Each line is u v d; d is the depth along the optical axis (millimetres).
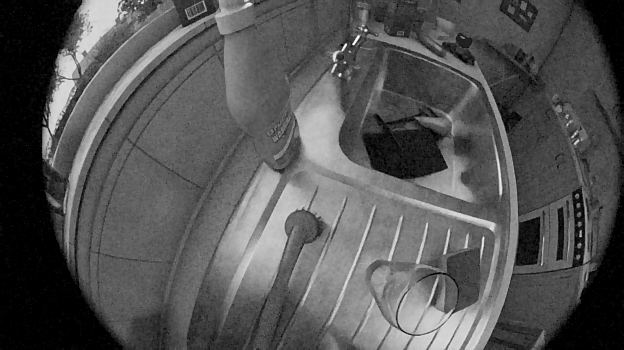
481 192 281
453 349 79
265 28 217
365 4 443
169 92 117
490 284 134
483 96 369
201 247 174
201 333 88
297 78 357
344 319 142
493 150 280
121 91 61
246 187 226
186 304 113
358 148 464
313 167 249
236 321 123
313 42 390
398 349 105
